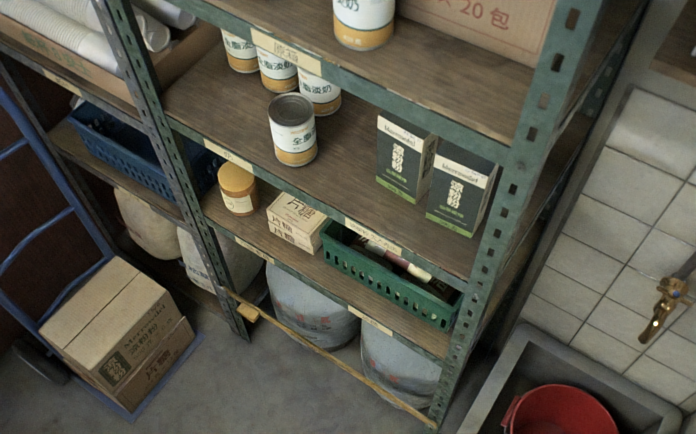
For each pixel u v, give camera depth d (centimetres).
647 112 109.2
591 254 144.9
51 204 195.9
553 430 190.4
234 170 138.6
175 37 139.3
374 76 76.7
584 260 147.9
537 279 164.6
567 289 160.1
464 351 118.3
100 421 199.2
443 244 102.2
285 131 103.2
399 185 105.0
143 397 200.9
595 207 133.1
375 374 179.3
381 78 76.3
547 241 151.3
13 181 179.5
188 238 184.8
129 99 127.8
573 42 57.1
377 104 79.9
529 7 71.0
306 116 103.4
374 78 77.0
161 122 122.5
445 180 94.5
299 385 204.6
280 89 119.3
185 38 129.5
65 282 218.7
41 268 205.6
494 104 73.8
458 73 76.6
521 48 75.5
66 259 213.6
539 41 73.4
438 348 128.6
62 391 204.4
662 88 104.7
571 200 136.0
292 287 176.2
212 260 168.4
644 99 107.7
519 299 177.5
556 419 188.6
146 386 199.1
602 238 138.8
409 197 105.6
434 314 129.8
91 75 130.0
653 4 95.5
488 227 85.0
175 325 197.1
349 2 73.3
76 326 175.9
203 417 199.5
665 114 107.5
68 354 172.6
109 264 186.4
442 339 129.6
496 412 193.6
